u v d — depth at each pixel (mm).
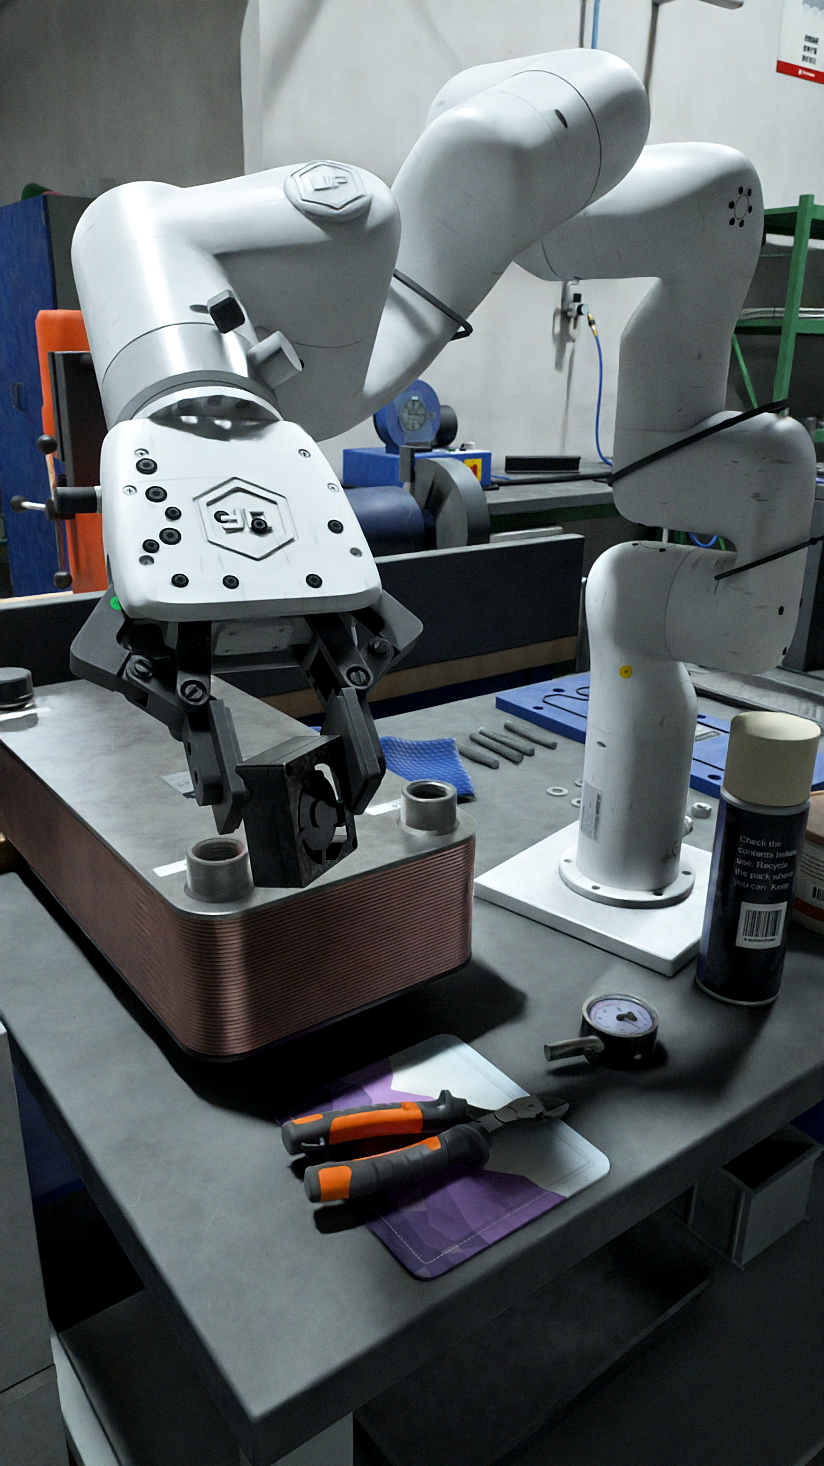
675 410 800
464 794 1188
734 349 4626
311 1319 557
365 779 381
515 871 999
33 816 910
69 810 819
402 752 1186
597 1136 690
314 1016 731
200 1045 702
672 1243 1321
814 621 1651
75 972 860
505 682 1681
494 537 3168
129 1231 622
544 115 581
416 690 1529
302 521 415
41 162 5077
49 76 4799
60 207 3997
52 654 1191
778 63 4272
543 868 1006
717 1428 1149
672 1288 1317
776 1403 1177
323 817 381
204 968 678
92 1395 1175
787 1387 1196
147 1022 798
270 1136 685
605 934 897
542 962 884
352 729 389
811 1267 1353
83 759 902
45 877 919
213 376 431
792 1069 757
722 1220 1361
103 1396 1174
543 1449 1124
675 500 813
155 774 873
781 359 4097
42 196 3951
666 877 950
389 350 606
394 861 733
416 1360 569
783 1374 1211
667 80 3963
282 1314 560
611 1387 1193
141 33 4024
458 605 1528
